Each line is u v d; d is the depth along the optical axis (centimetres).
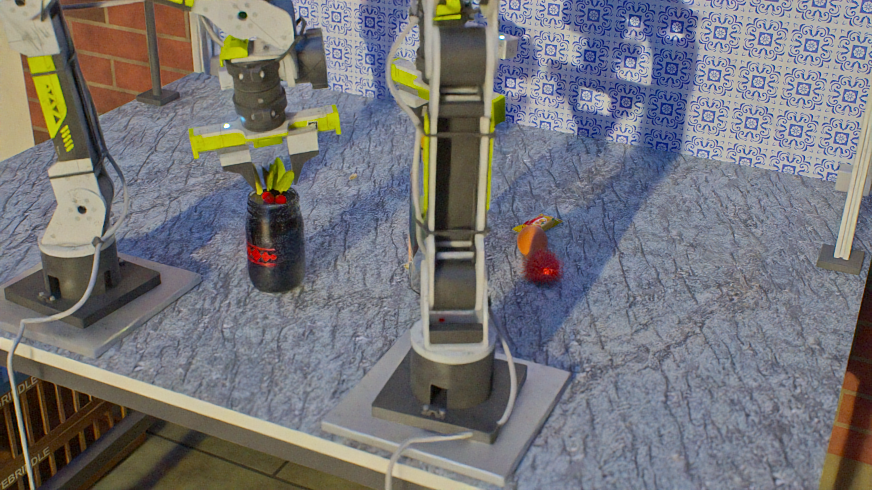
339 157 188.8
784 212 173.0
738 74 183.8
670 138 193.6
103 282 139.5
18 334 132.2
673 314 144.0
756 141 187.2
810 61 178.0
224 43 130.4
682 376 131.0
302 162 139.7
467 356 116.4
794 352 136.3
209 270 151.8
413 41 207.5
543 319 142.1
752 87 183.7
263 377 128.8
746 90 184.4
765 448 118.9
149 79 248.1
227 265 153.2
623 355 134.8
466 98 108.6
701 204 175.0
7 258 153.5
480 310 120.3
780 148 186.0
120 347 133.9
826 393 128.5
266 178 143.1
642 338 138.5
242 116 132.8
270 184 143.5
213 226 164.0
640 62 190.2
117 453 223.8
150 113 205.7
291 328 138.7
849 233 154.7
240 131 135.0
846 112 178.9
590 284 150.7
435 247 116.8
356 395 123.8
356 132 199.5
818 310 145.8
